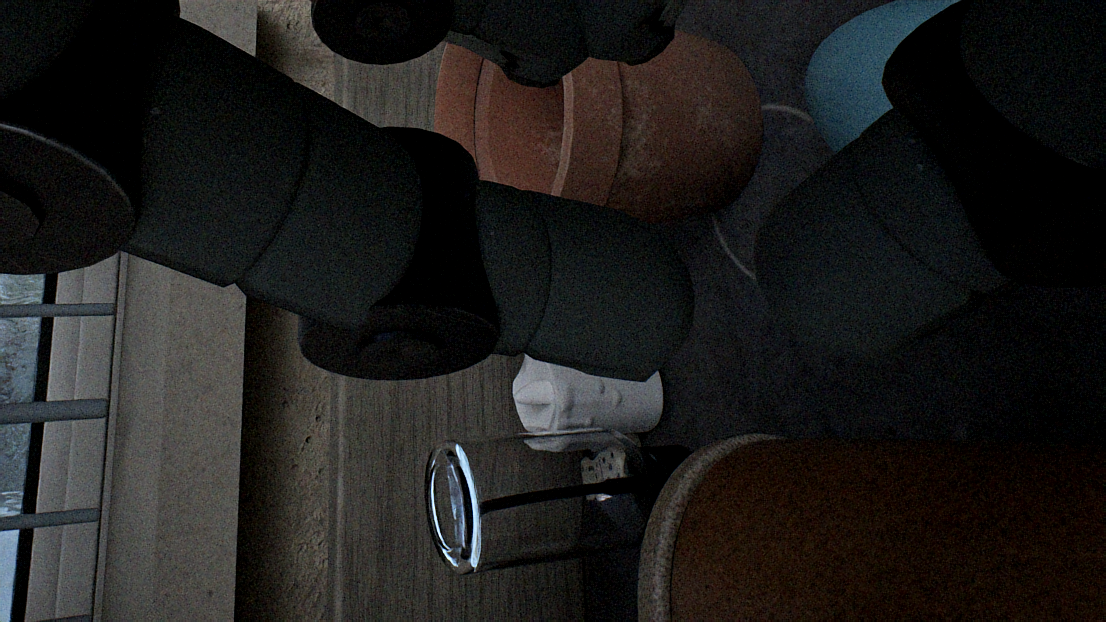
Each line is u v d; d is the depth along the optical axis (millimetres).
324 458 429
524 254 61
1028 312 203
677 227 333
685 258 326
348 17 84
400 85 403
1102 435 187
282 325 439
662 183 272
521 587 363
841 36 206
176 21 50
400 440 362
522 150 345
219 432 375
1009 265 50
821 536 165
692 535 194
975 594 135
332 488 358
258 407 425
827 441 197
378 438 359
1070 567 126
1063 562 128
